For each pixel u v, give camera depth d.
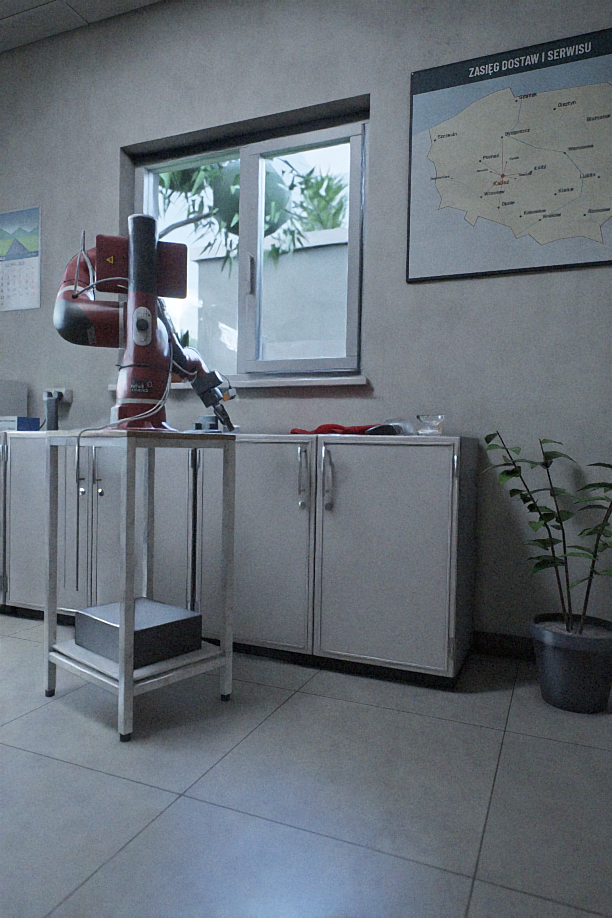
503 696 1.822
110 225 2.820
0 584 2.530
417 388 2.276
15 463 2.493
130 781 1.325
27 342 3.033
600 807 1.262
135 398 1.673
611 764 1.437
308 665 2.048
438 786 1.329
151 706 1.705
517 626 2.153
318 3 2.403
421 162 2.243
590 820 1.217
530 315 2.118
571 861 1.094
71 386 2.927
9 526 2.509
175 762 1.407
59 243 2.941
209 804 1.246
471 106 2.171
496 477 2.172
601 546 1.855
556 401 2.090
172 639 1.669
